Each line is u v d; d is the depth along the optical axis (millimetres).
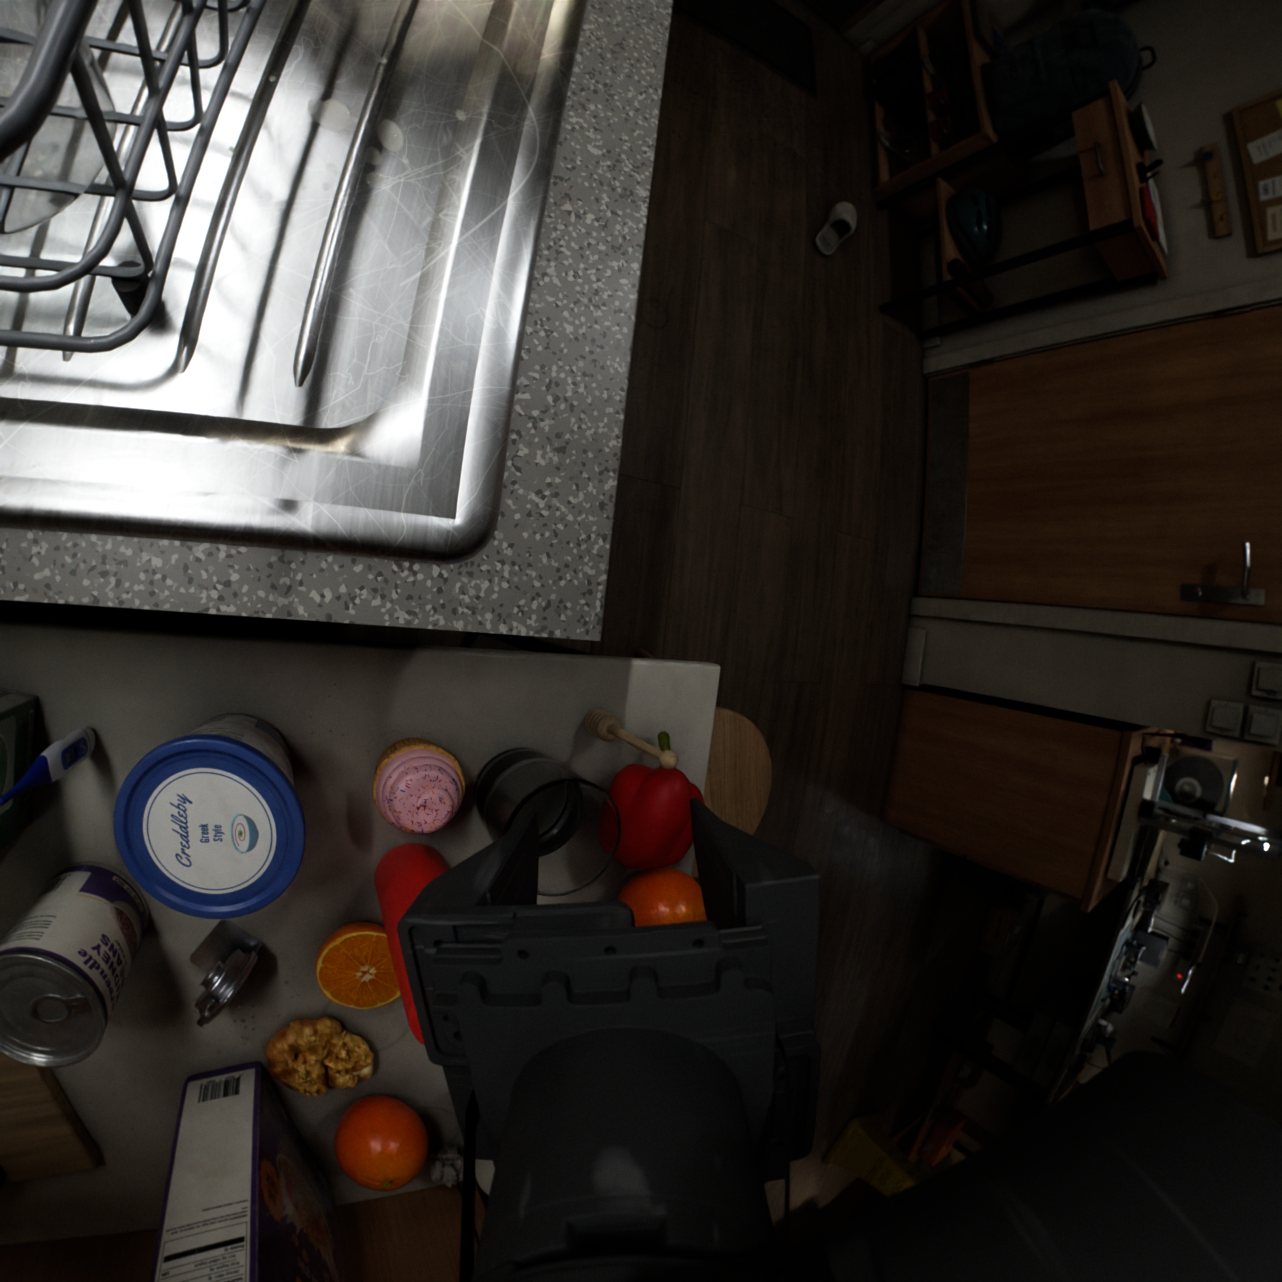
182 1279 172
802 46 1362
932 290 1432
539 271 216
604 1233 66
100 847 282
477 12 183
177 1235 194
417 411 200
